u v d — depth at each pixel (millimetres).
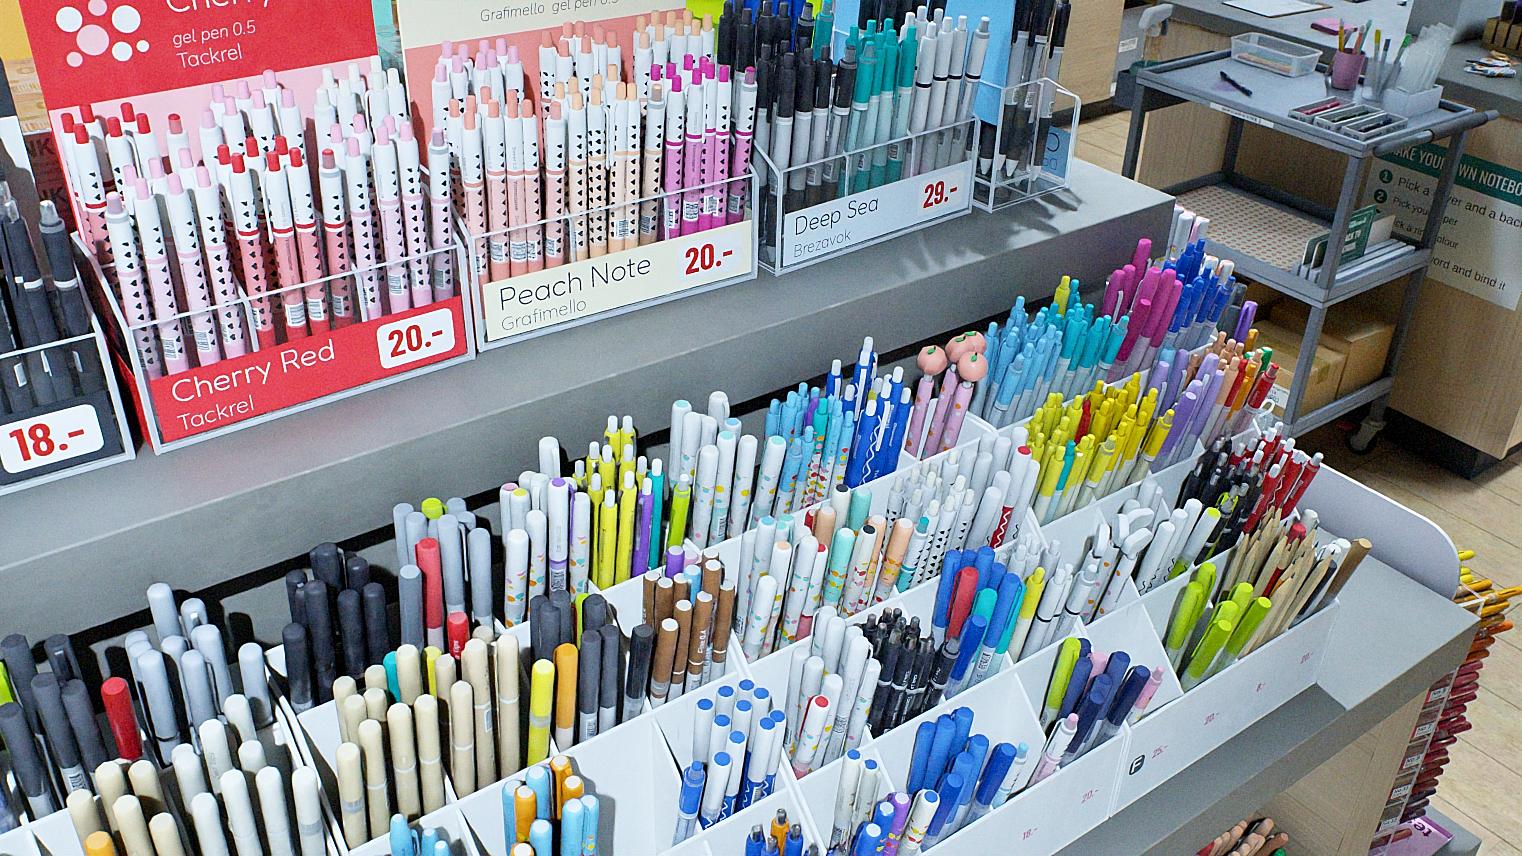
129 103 682
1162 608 979
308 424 731
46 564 631
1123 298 1010
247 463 697
